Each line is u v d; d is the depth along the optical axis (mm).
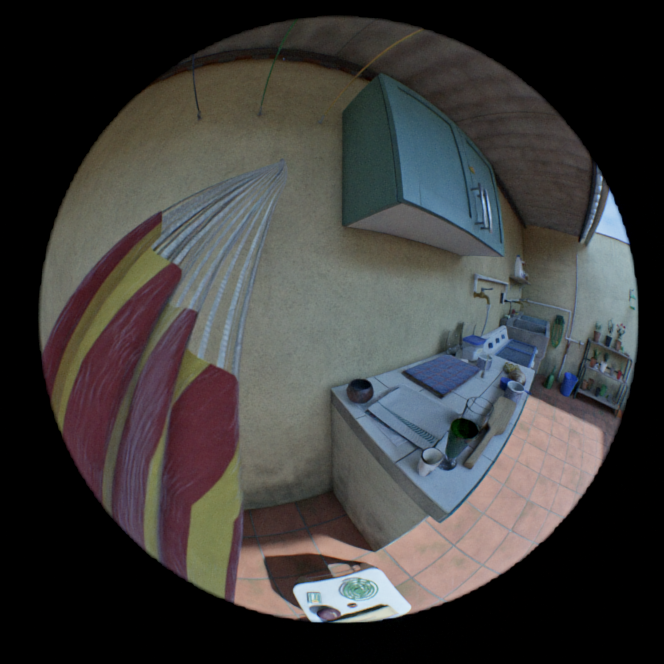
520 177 731
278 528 522
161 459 61
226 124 279
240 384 501
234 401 130
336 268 564
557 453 418
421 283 747
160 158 214
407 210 362
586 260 710
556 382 1315
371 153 349
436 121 311
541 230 1415
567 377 989
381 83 210
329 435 703
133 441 58
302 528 549
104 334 63
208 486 81
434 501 206
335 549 420
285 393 574
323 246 531
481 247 577
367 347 683
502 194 1211
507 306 1554
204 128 249
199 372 123
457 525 417
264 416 556
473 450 286
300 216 480
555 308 1432
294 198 458
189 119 197
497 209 562
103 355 58
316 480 750
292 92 311
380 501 372
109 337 67
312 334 575
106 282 64
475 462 249
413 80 313
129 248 83
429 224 441
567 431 515
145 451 58
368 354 692
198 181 318
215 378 129
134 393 82
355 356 667
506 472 624
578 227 592
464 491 202
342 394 606
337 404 598
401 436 403
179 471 75
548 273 1483
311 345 581
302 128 392
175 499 55
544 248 1457
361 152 383
